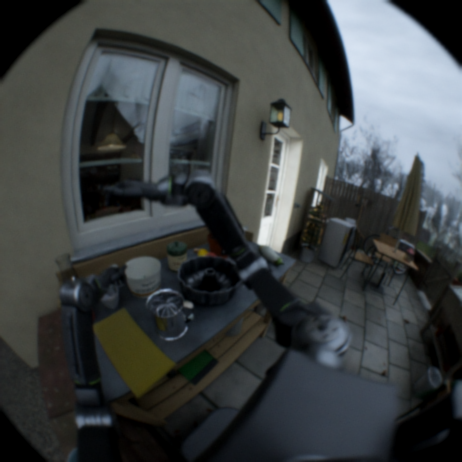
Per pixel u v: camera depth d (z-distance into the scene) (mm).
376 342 1152
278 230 2770
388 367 821
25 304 282
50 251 407
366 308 1691
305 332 200
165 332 402
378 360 937
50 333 324
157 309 424
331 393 90
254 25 526
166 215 969
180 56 495
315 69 1741
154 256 795
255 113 1108
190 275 692
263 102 1117
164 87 572
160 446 327
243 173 1298
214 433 437
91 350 199
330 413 71
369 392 77
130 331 396
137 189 272
